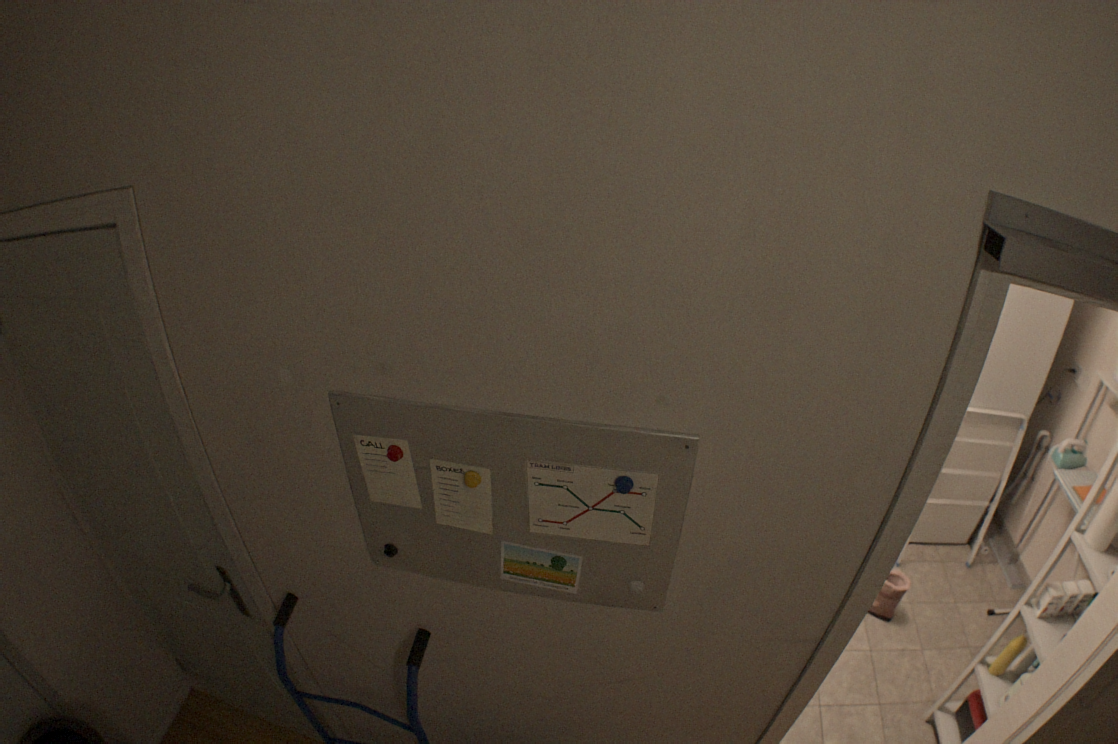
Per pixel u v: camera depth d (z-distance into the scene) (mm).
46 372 1082
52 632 1281
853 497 864
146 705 1706
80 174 782
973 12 469
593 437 871
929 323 692
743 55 573
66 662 1321
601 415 862
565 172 686
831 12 522
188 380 989
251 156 730
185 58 654
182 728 1825
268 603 1343
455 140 684
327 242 787
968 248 627
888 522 860
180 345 946
